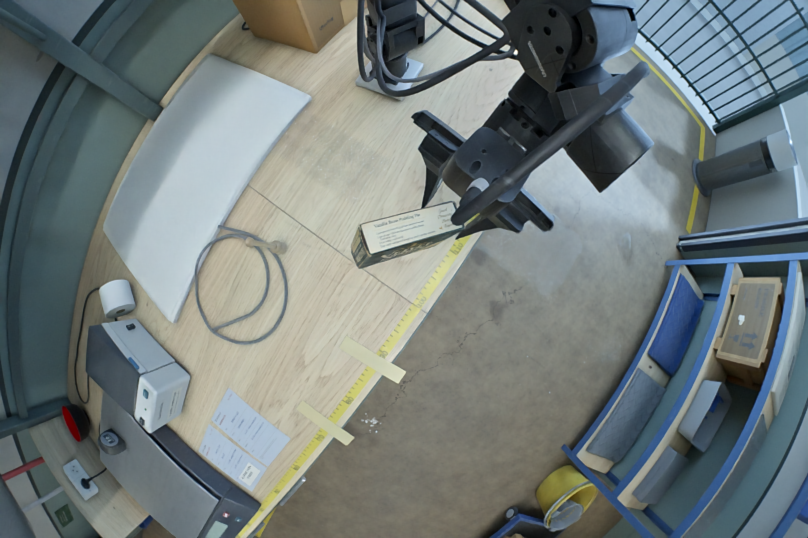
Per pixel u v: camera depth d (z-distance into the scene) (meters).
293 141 0.436
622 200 1.301
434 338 1.280
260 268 0.429
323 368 0.425
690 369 1.011
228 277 0.429
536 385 1.272
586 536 1.224
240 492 0.403
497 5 0.447
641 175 1.307
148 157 0.423
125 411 0.350
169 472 0.346
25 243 0.207
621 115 0.135
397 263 0.430
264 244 0.362
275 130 0.424
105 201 0.434
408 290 0.429
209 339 0.426
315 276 0.429
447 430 1.266
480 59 0.162
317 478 1.254
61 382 0.391
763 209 0.726
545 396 1.270
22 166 0.154
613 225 1.297
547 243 1.293
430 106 0.438
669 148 1.316
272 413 0.422
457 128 0.436
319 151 0.435
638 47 1.346
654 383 1.111
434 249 0.430
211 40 0.446
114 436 0.333
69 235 0.356
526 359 1.276
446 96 0.438
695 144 1.320
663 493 0.618
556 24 0.101
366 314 0.427
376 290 0.429
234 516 0.371
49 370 0.336
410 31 0.301
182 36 0.371
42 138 0.176
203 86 0.428
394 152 0.435
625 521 1.166
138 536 1.094
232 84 0.427
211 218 0.419
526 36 0.125
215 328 0.420
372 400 1.271
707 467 0.525
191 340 0.425
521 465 1.257
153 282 0.416
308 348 0.426
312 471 1.256
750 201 0.860
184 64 0.436
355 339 0.426
